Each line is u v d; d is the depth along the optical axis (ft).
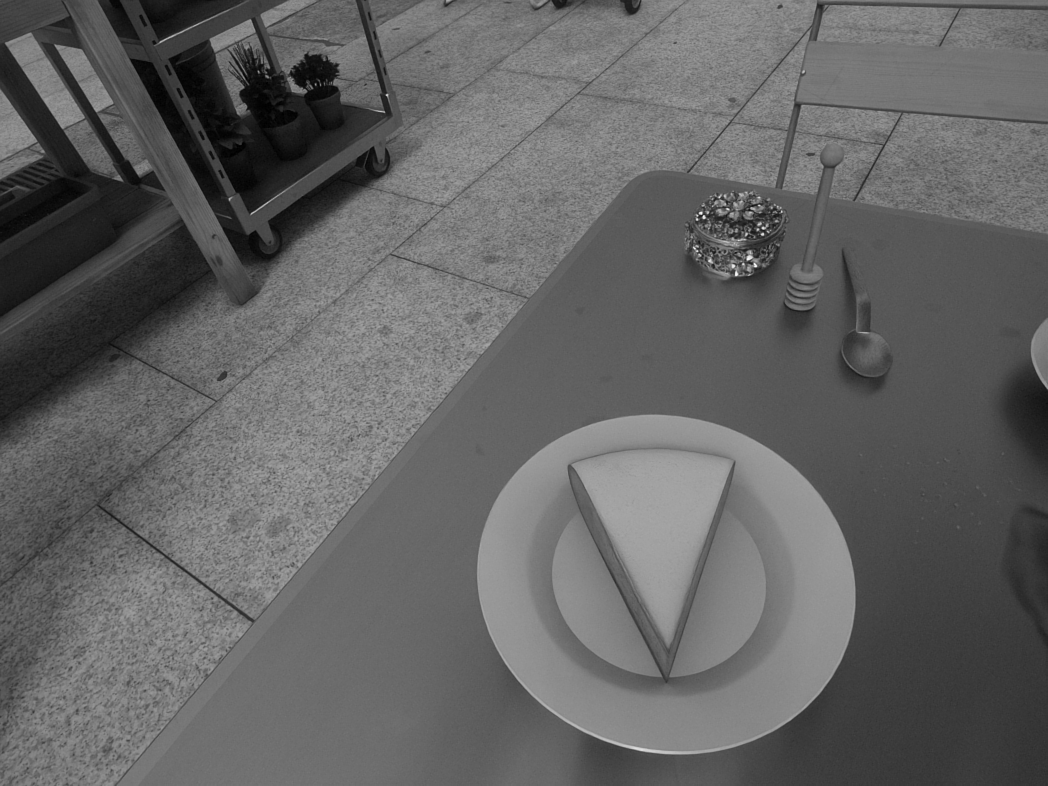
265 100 5.894
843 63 2.201
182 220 5.247
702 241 1.506
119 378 5.320
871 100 2.204
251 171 5.991
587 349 1.421
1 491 4.643
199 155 6.271
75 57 11.211
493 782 0.883
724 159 6.418
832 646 0.882
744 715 0.843
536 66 8.517
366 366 5.044
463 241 6.024
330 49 9.942
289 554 3.991
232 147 5.705
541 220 6.096
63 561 4.169
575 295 1.549
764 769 0.854
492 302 5.376
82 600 3.958
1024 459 1.110
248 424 4.781
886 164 6.005
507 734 0.921
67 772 3.296
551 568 1.066
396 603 1.076
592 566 1.060
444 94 8.288
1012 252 1.460
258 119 6.037
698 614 0.986
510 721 0.932
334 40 10.180
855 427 1.197
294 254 6.235
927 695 0.889
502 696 0.957
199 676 3.545
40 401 5.250
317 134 6.656
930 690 0.892
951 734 0.855
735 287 1.497
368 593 1.095
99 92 9.900
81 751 3.356
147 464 4.639
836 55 2.201
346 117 6.846
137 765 0.958
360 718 0.961
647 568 0.933
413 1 10.982
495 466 1.239
